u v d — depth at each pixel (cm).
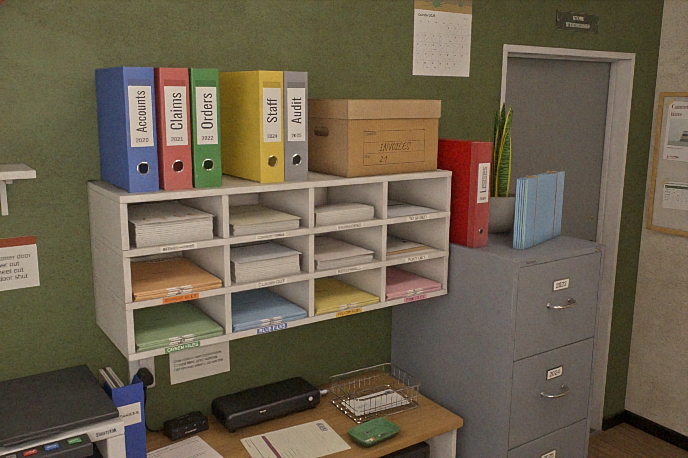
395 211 225.0
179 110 172.9
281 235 191.4
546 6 287.1
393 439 212.5
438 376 244.0
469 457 234.2
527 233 223.9
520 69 300.4
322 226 199.6
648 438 359.4
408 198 243.2
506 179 247.1
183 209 190.7
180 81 171.8
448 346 237.6
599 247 230.4
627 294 359.6
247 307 203.5
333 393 234.6
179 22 199.5
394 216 215.9
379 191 211.5
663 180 342.4
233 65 211.4
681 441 348.7
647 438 359.4
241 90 193.3
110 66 190.5
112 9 188.3
